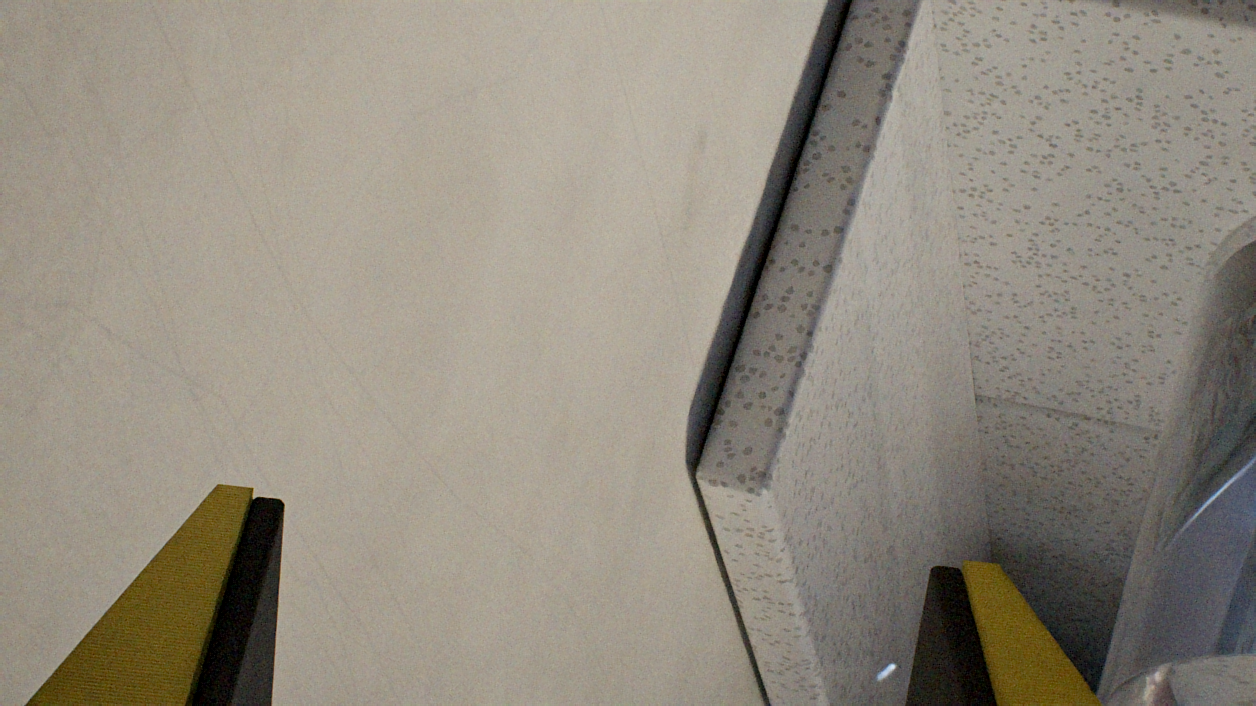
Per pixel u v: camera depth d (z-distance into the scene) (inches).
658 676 14.34
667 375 13.34
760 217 14.52
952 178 17.34
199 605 5.57
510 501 11.35
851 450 15.79
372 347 9.52
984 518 21.62
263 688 6.11
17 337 7.07
